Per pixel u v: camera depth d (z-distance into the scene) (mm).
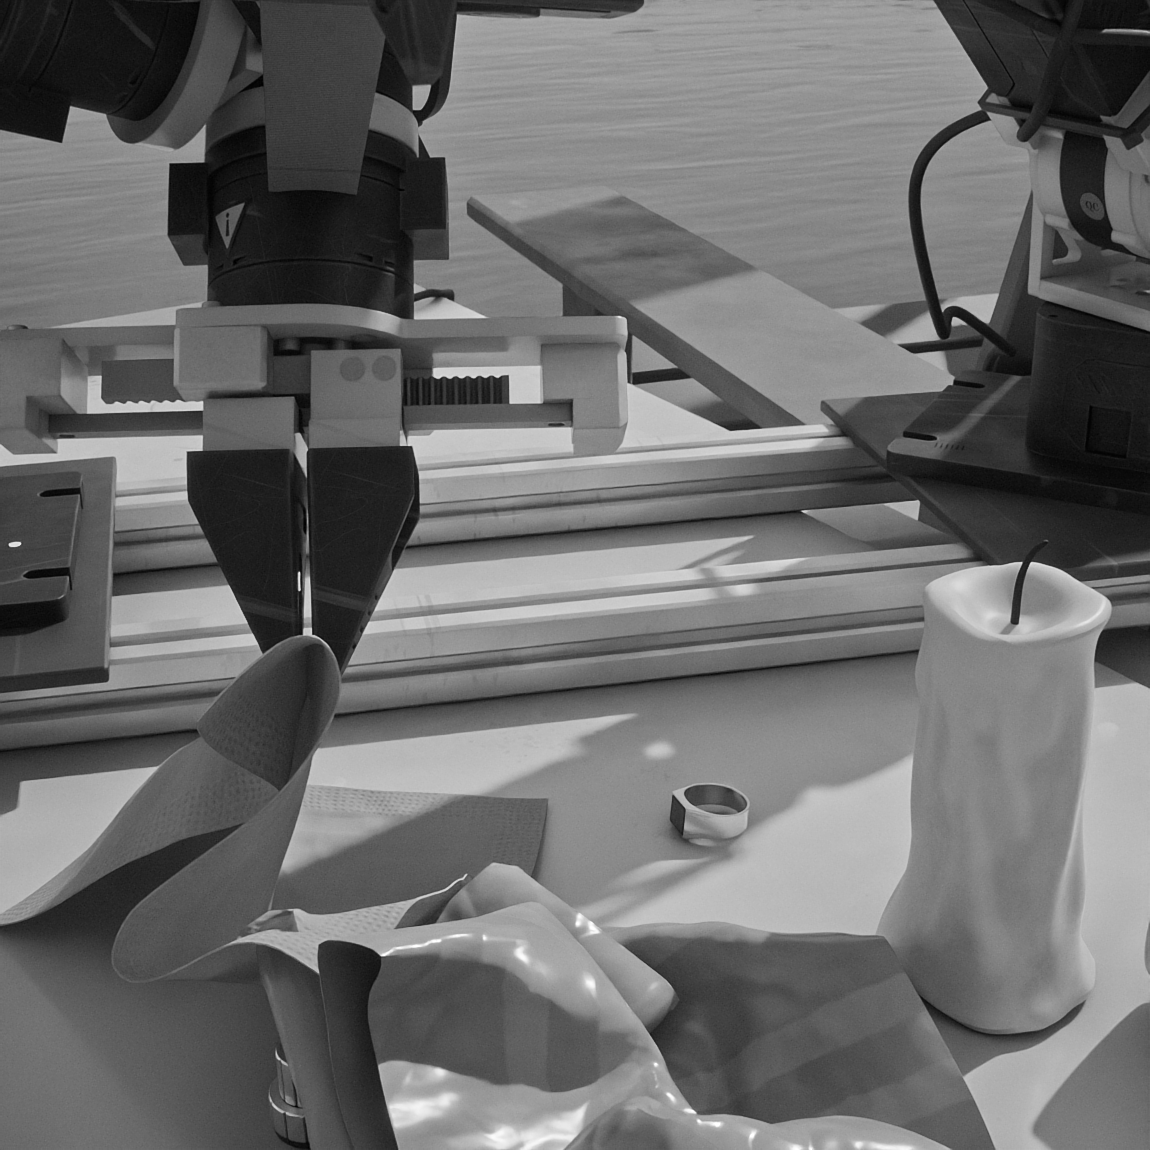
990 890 442
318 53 385
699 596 631
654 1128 321
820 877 522
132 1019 460
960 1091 405
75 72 419
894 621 654
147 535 724
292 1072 380
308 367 447
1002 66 644
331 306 436
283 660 415
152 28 419
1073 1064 443
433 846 533
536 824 543
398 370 444
